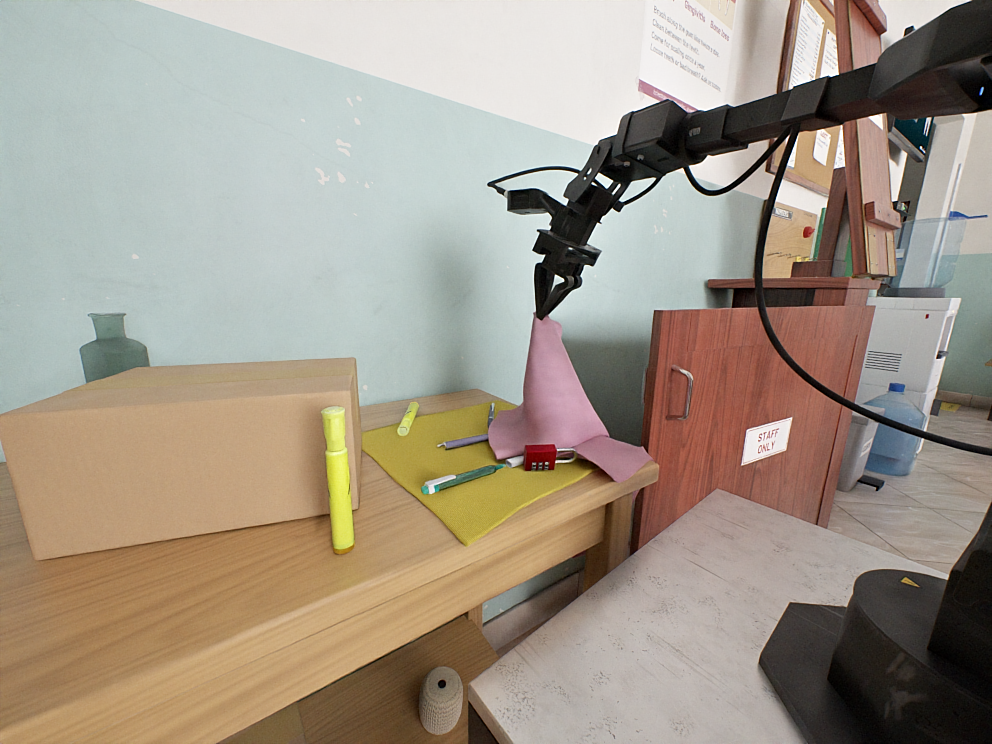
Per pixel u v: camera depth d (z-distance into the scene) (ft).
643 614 1.167
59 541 0.970
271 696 0.930
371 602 0.923
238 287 1.881
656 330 2.231
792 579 1.316
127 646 0.743
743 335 2.605
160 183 1.659
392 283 2.302
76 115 1.492
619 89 3.032
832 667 0.932
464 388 2.725
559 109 2.748
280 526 1.122
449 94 2.288
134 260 1.657
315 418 1.101
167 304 1.744
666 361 2.281
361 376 2.299
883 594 0.909
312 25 1.857
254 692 0.906
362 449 1.651
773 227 4.809
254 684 0.902
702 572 1.344
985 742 0.677
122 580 0.910
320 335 2.129
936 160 10.115
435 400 2.409
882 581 0.950
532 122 2.642
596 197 1.501
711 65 3.614
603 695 0.932
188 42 1.628
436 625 1.181
